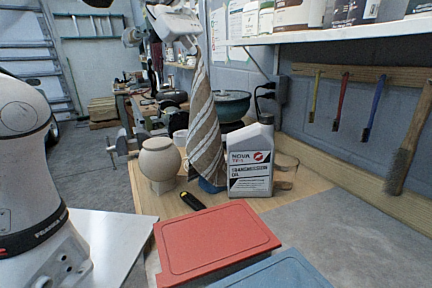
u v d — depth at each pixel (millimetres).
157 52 2913
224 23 1250
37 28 4203
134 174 880
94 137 3895
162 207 686
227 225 470
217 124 659
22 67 4317
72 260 437
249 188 691
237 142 626
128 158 1010
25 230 371
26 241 371
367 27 363
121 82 3612
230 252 408
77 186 2480
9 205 348
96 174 2705
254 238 435
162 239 442
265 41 600
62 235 419
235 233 449
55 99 4706
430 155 518
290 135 931
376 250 511
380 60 570
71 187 2467
